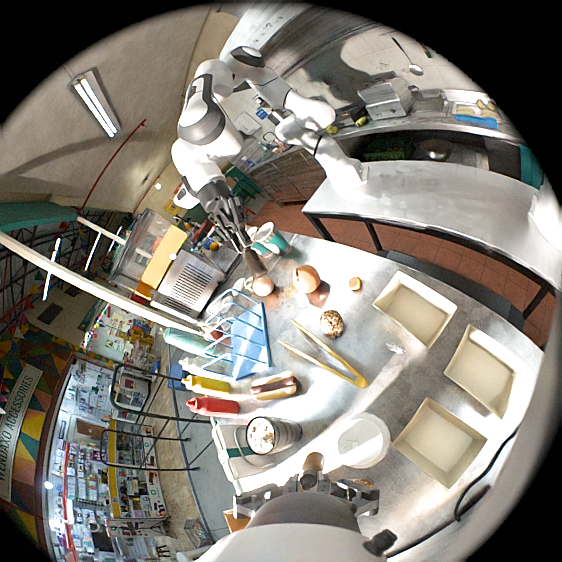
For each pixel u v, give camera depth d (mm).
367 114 703
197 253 1092
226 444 365
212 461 1731
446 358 218
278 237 631
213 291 1031
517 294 357
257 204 3905
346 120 749
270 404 473
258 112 1450
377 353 329
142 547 1372
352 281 426
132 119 1038
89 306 4706
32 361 1923
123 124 987
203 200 343
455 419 152
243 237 364
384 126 536
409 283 302
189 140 235
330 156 487
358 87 542
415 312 293
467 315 203
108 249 6174
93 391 3702
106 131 827
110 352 7226
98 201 1916
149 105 1026
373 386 309
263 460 376
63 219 851
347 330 401
